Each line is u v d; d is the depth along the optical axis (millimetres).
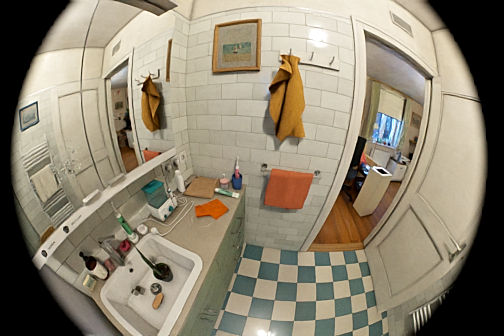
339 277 842
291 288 849
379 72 1537
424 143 471
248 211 1121
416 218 450
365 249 1018
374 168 1450
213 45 618
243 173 970
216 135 896
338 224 1525
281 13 465
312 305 646
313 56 542
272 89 666
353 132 658
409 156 2131
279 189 855
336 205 1892
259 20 498
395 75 1233
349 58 490
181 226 586
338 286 753
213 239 544
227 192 845
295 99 581
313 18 433
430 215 295
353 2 258
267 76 670
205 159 999
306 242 1129
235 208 746
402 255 446
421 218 386
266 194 888
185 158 940
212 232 581
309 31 486
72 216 121
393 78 1397
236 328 502
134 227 495
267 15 489
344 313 460
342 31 419
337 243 1247
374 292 507
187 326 199
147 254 433
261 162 902
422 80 666
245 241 1343
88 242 206
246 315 623
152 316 197
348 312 452
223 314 617
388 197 1878
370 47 936
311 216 997
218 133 887
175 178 797
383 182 1293
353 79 539
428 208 337
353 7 284
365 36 393
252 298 779
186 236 537
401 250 486
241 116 805
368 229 1321
